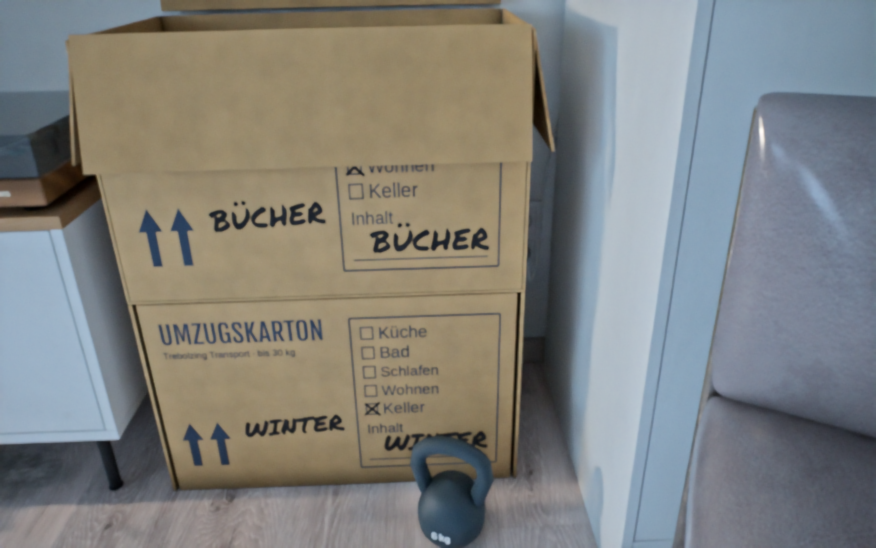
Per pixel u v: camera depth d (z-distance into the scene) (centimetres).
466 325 105.8
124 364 111.5
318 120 88.0
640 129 79.8
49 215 92.0
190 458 114.8
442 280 102.2
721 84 66.0
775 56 65.1
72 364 102.3
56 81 123.4
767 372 61.8
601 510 102.8
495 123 88.9
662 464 86.8
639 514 90.5
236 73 86.5
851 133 53.1
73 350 101.3
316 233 98.1
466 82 87.8
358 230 98.1
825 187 54.0
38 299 97.4
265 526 110.5
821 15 63.6
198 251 98.5
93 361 102.3
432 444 100.6
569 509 112.9
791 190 55.8
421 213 97.4
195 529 110.0
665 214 72.4
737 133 68.3
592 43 100.6
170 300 101.8
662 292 75.7
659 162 73.7
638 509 90.4
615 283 92.2
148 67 86.0
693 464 66.1
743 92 66.5
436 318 105.0
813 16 63.6
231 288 101.3
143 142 87.6
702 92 66.3
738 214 61.5
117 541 107.9
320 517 112.1
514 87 88.2
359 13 117.5
